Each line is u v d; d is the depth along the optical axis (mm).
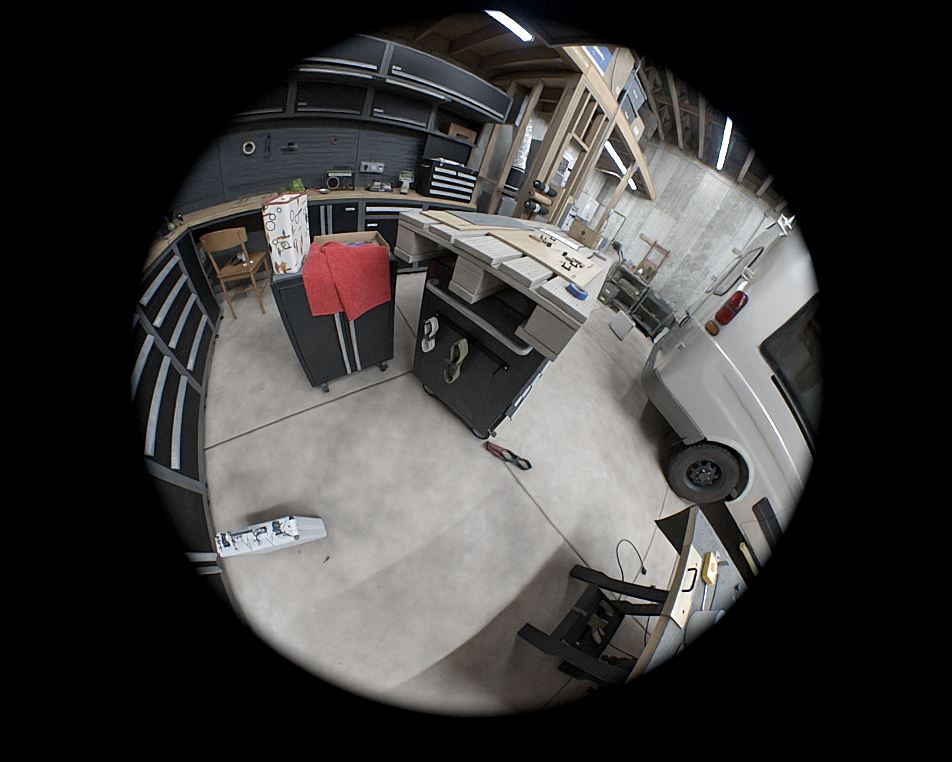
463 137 1629
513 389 875
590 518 1172
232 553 292
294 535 459
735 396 946
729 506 981
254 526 401
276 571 483
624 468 1533
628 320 3061
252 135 608
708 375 1111
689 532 473
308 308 756
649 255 3652
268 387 1053
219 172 594
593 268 874
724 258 2356
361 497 913
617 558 986
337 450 1021
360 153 1354
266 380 1072
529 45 633
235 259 1082
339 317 907
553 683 373
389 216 1709
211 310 948
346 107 847
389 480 1026
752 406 825
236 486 627
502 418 1065
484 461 1277
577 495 1274
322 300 761
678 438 1446
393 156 1565
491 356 853
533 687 360
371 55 477
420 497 1022
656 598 422
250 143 620
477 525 1004
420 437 1253
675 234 3012
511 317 711
